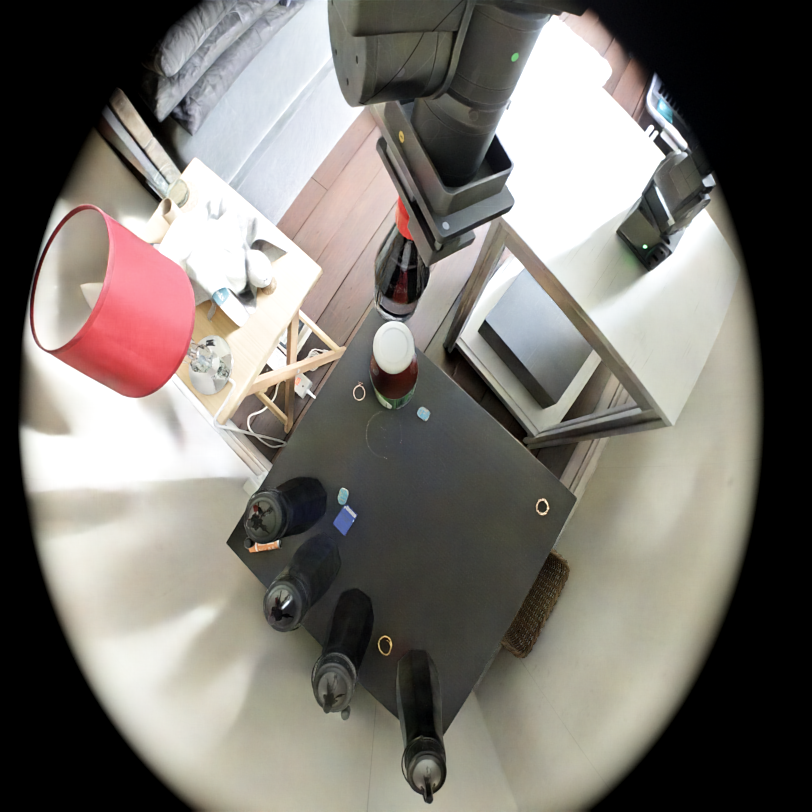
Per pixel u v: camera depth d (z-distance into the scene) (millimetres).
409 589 491
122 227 387
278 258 758
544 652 831
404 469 512
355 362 532
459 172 213
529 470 509
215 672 386
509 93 170
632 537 761
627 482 892
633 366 573
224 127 875
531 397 1149
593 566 843
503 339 1070
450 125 185
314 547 428
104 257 463
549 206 611
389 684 475
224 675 393
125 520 458
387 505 506
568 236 603
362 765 440
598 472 1066
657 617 571
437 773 293
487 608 486
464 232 226
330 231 1392
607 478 998
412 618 486
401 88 145
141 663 311
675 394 566
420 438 517
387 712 599
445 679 475
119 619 329
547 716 689
